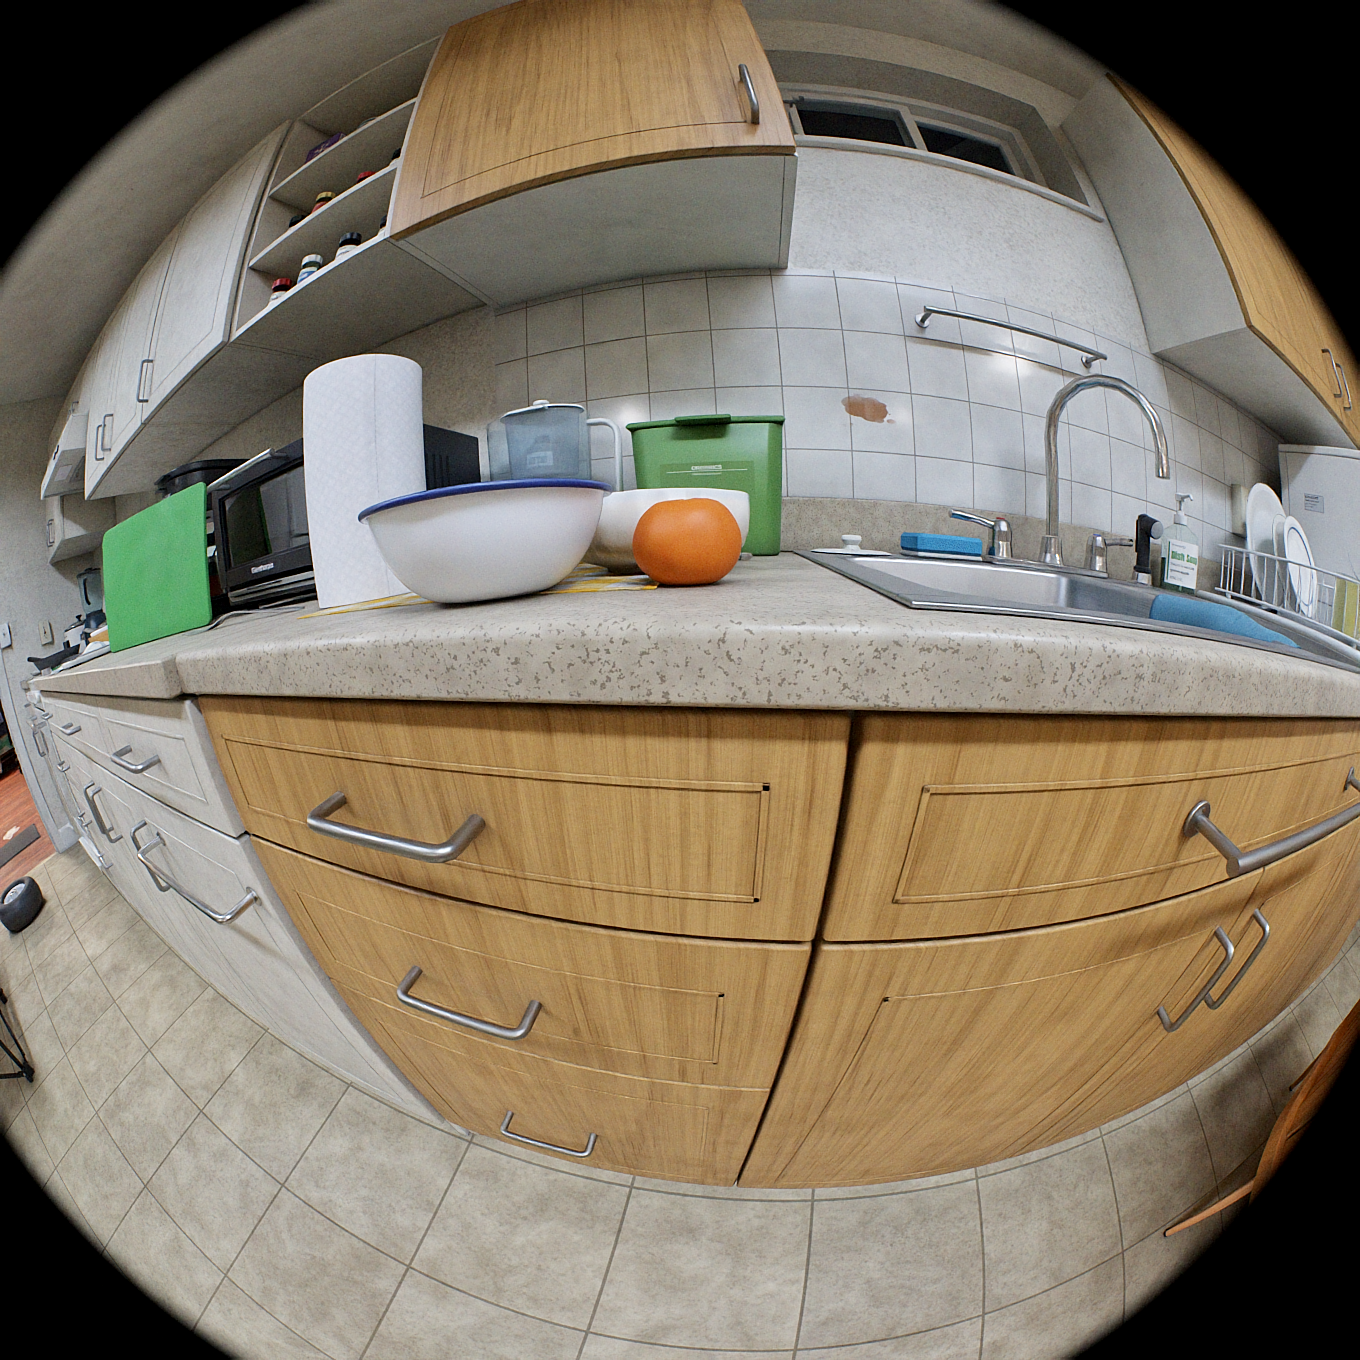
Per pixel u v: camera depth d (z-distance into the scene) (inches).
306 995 16.44
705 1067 11.48
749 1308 10.37
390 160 15.01
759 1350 6.99
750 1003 9.92
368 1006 15.24
